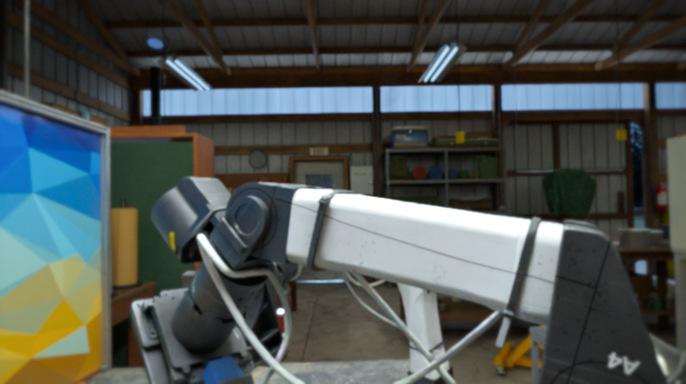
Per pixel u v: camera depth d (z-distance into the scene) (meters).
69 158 1.161
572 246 0.222
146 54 6.681
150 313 0.427
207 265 0.345
